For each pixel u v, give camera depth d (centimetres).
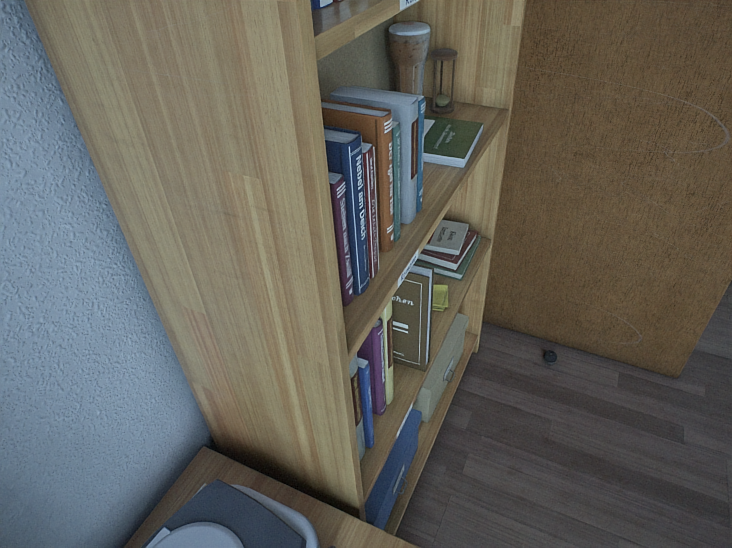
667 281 134.5
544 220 139.6
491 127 104.1
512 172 135.0
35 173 49.3
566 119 120.6
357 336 60.5
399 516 115.4
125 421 69.0
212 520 63.7
